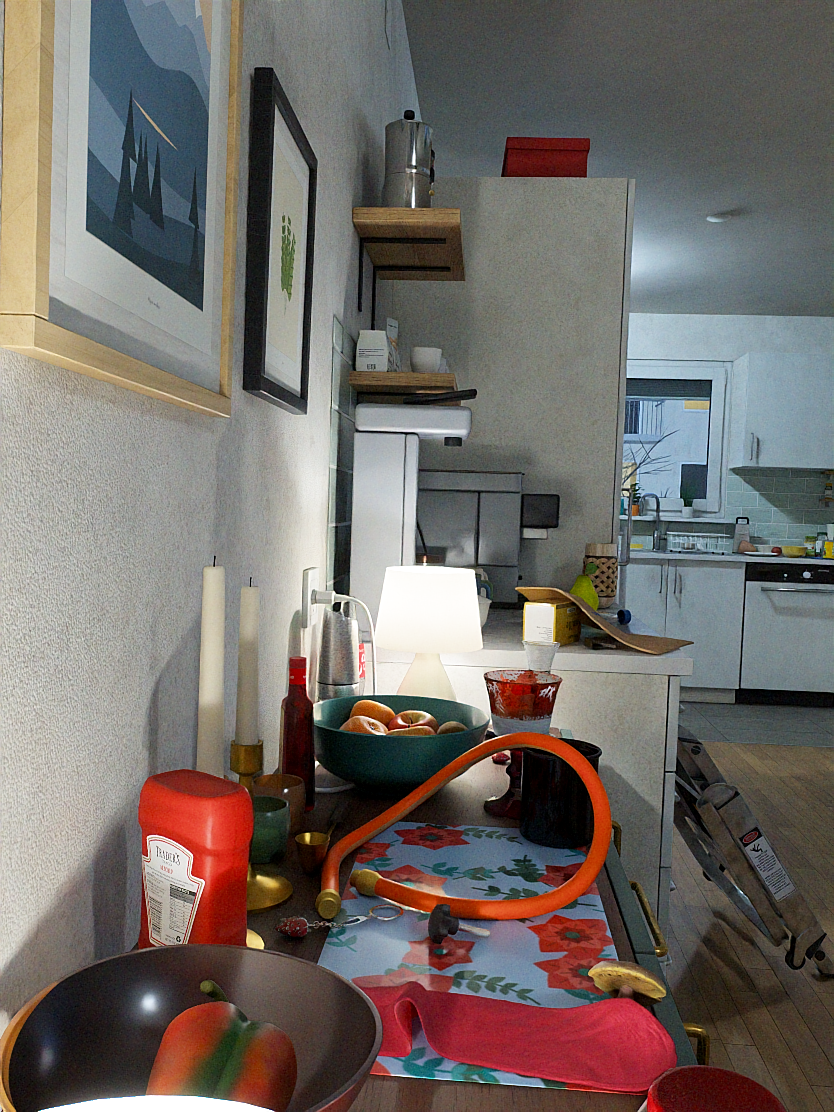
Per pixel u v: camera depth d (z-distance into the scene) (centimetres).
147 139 68.1
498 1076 59.7
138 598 73.9
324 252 148.7
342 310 168.6
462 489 224.4
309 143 133.8
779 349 616.2
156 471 76.9
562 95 299.3
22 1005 57.2
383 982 70.9
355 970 72.6
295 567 135.1
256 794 115.7
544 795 100.0
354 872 87.2
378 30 203.0
